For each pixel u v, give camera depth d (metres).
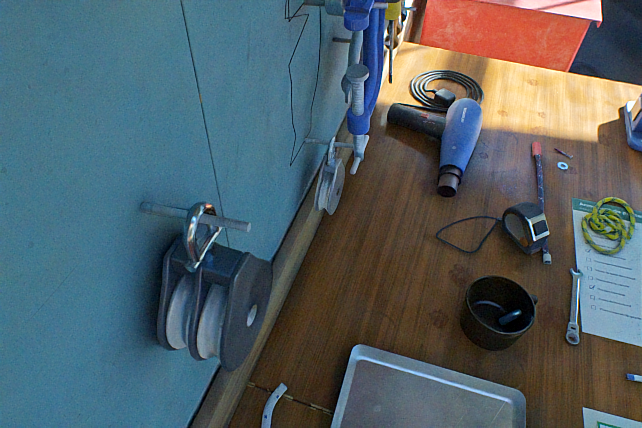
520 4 1.399
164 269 0.307
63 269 0.239
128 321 0.310
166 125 0.292
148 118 0.273
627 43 3.111
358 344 0.733
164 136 0.293
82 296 0.258
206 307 0.315
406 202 0.927
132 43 0.244
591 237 0.881
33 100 0.196
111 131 0.246
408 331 0.749
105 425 0.317
